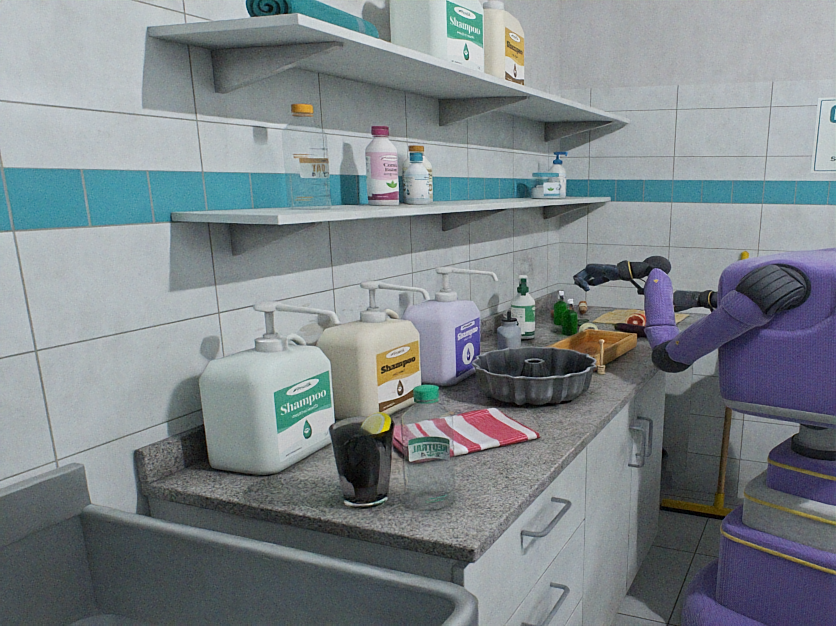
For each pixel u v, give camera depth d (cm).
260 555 88.1
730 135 238.1
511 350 165.0
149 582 97.7
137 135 103.1
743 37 230.5
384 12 155.8
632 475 179.2
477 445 122.2
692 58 237.3
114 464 105.2
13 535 90.1
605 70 248.0
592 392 157.7
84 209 97.0
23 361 91.6
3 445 90.4
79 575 100.2
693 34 235.4
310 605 88.0
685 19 235.2
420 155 152.1
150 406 109.9
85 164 96.4
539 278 254.0
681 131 243.2
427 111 174.2
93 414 101.3
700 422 266.1
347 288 152.3
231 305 122.9
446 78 142.3
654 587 208.1
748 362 152.7
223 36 102.5
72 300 96.7
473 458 119.4
